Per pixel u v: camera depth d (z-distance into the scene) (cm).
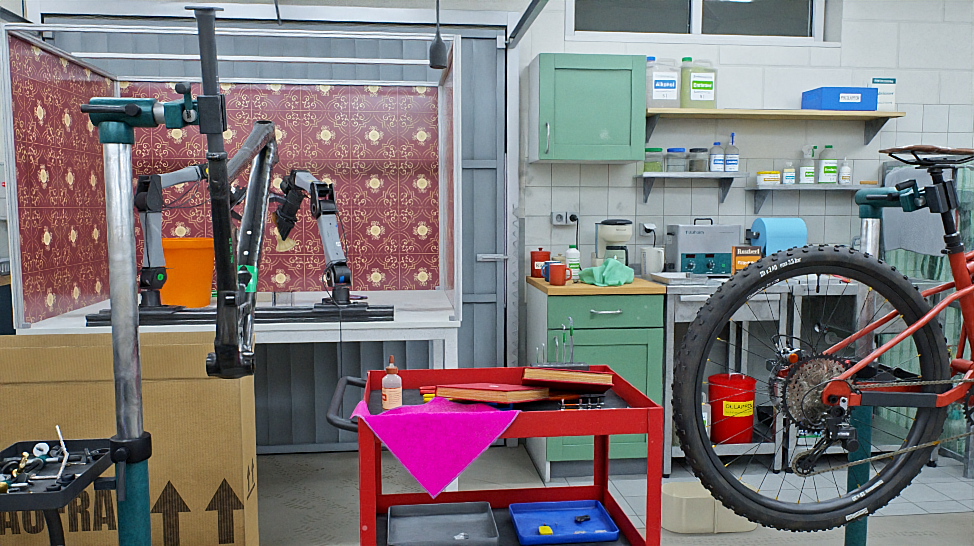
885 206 211.1
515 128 383.8
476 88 382.0
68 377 205.8
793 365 196.6
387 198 364.7
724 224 393.3
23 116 260.7
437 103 363.3
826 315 385.1
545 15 384.8
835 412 182.6
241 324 160.3
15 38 255.8
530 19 321.7
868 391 185.0
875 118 397.8
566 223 390.7
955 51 411.4
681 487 308.6
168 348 207.1
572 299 339.5
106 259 333.1
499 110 382.1
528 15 334.1
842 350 420.1
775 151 405.1
